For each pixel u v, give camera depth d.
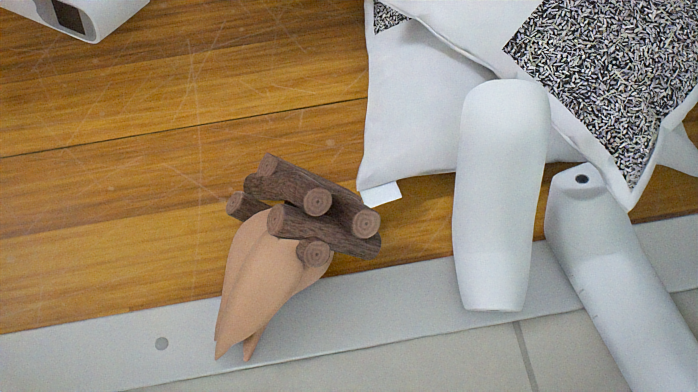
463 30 0.443
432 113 0.481
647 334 0.437
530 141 0.388
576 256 0.460
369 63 0.521
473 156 0.404
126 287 0.486
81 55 0.560
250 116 0.535
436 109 0.481
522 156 0.394
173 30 0.566
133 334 0.471
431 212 0.500
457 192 0.439
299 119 0.532
